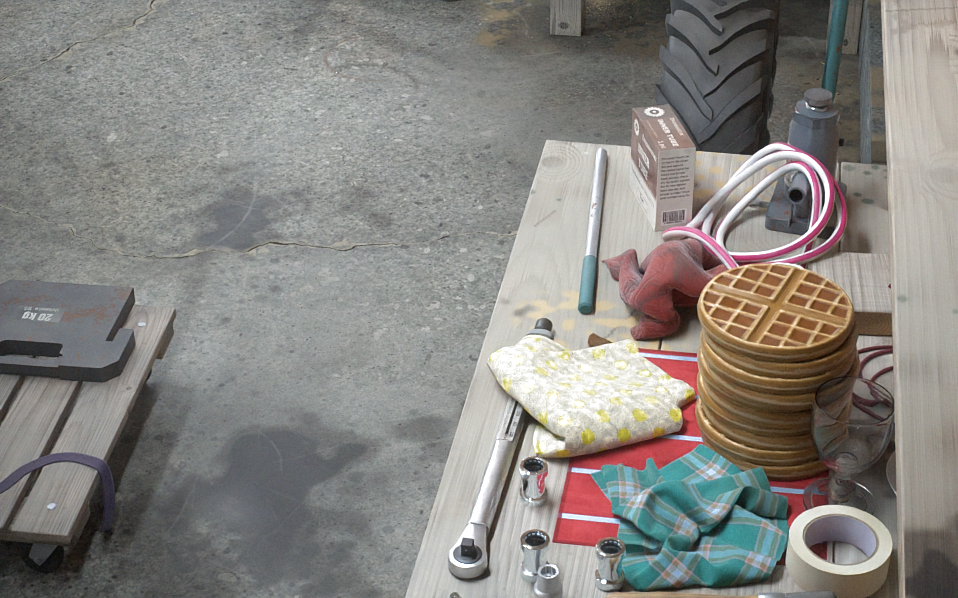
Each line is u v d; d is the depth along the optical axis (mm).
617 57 4887
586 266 2339
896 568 1876
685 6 3588
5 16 5066
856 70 4848
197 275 3918
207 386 3570
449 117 4571
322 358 3661
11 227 4076
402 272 3944
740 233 2451
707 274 2225
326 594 3064
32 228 4074
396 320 3784
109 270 3928
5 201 4176
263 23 5040
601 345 2170
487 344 2215
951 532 1185
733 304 1973
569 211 2493
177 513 3236
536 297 2307
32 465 3100
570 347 2213
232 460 3371
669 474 2001
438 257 3999
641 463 2019
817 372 1918
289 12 5106
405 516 3245
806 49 4954
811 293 1996
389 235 4076
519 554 1886
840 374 1937
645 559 1872
